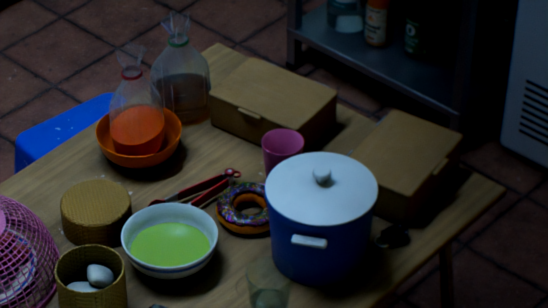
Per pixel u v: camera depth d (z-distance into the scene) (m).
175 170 2.320
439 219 2.185
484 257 2.751
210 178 2.261
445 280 2.347
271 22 3.399
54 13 3.499
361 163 2.192
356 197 2.026
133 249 2.148
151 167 2.330
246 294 2.097
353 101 3.147
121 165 2.297
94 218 2.172
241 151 2.343
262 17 3.418
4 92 3.271
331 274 2.075
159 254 2.135
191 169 2.319
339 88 3.186
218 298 2.095
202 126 2.400
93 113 2.765
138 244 2.155
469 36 2.784
